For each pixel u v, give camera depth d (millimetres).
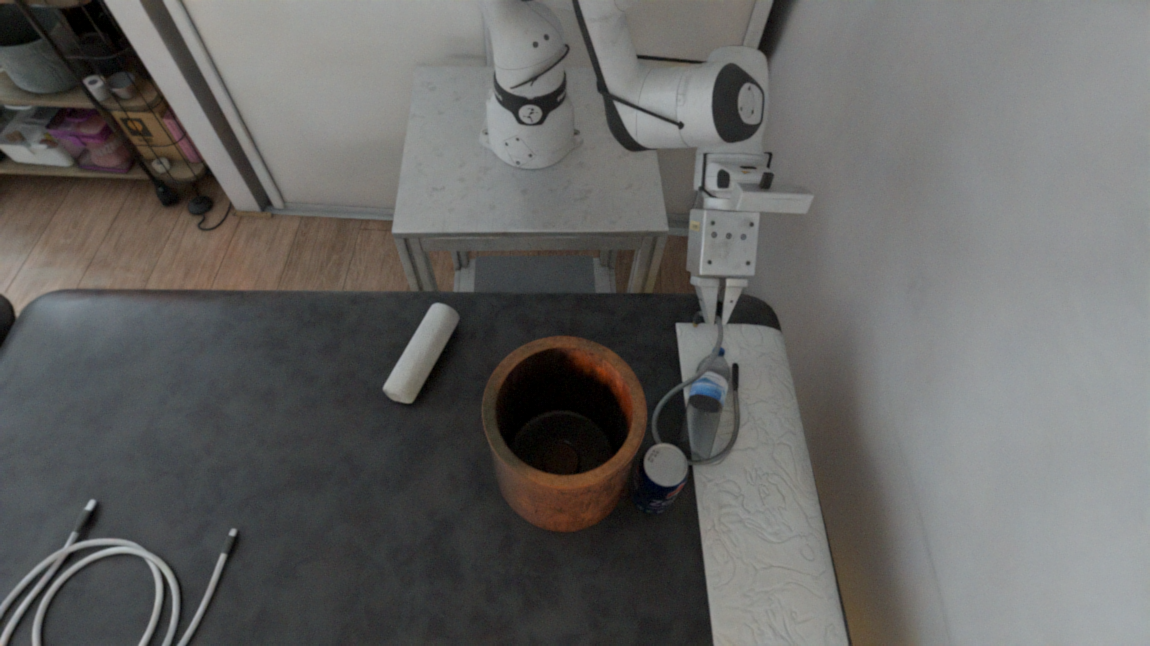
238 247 1909
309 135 1729
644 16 1437
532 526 795
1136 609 510
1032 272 643
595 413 838
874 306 967
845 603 1012
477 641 725
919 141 865
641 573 770
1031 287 643
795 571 777
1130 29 543
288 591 743
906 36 913
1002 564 665
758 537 797
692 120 711
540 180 1067
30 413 847
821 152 1203
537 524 786
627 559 778
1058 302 607
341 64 1529
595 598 753
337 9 1405
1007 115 692
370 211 1988
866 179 1014
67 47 1621
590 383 777
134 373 885
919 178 860
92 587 737
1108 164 559
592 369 744
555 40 916
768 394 909
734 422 880
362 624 728
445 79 1196
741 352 942
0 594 729
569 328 956
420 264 1070
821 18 1237
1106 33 568
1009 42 695
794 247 1320
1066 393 592
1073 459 580
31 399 857
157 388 874
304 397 874
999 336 687
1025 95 666
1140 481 513
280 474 816
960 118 776
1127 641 517
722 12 1422
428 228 1001
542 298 995
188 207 1966
